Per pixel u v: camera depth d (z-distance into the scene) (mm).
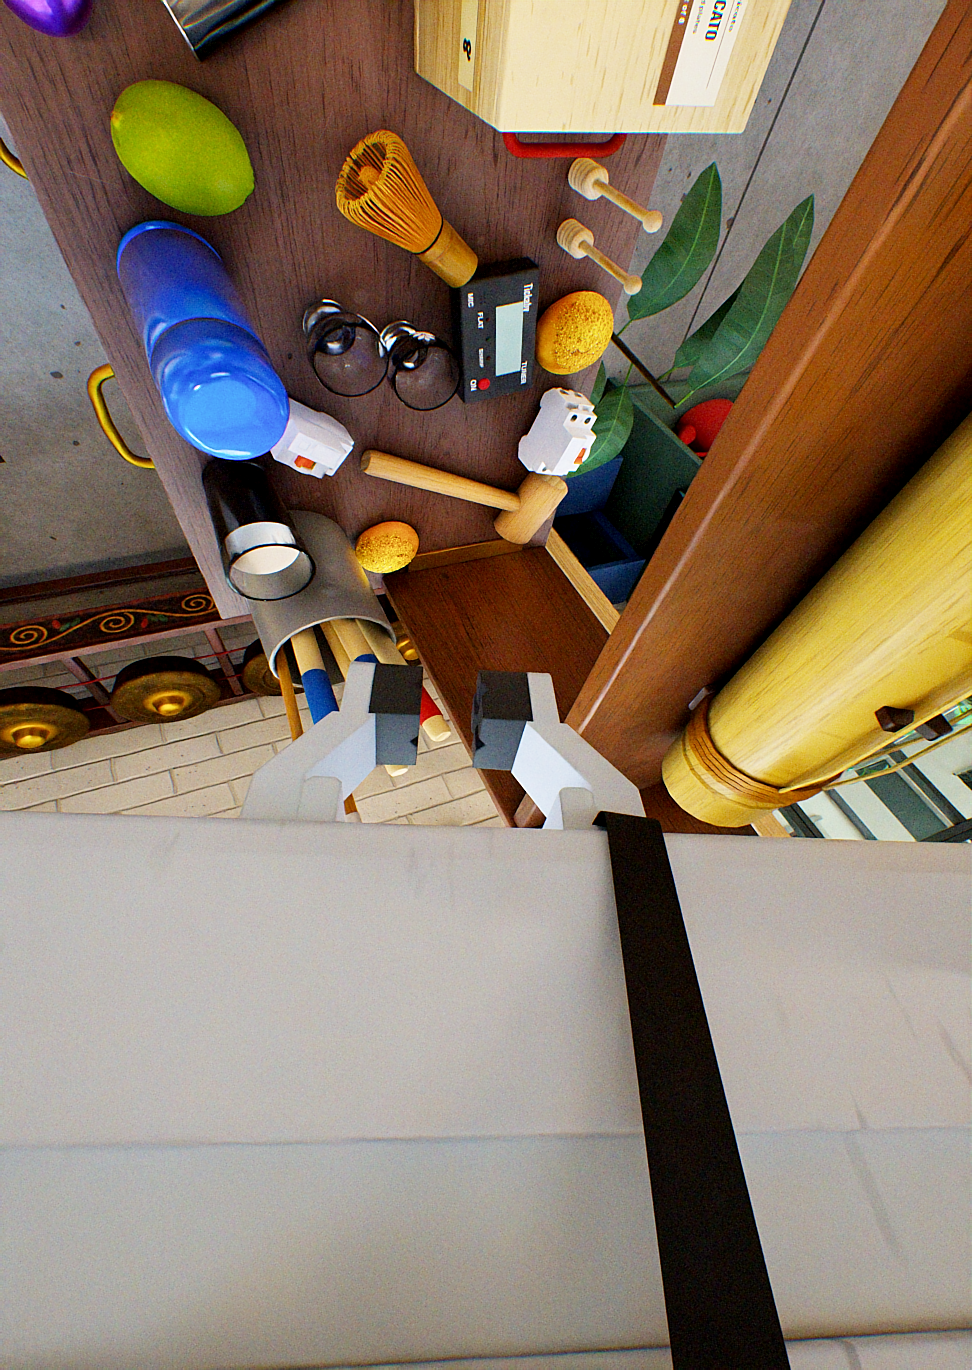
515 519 701
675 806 611
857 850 88
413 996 65
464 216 443
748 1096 62
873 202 141
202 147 319
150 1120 55
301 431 474
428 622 719
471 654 698
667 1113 53
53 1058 58
